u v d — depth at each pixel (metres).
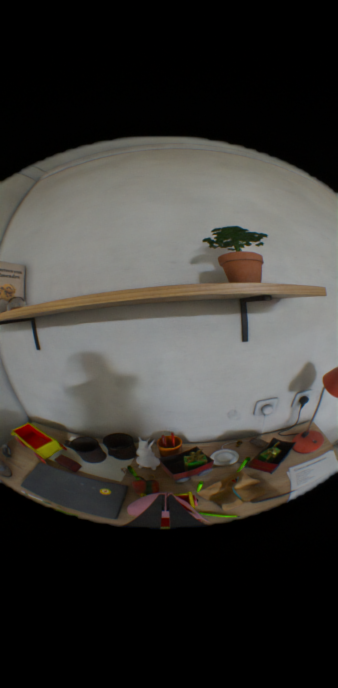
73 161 0.276
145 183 0.392
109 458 0.452
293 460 0.275
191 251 0.441
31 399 0.614
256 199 0.363
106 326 0.505
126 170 0.370
